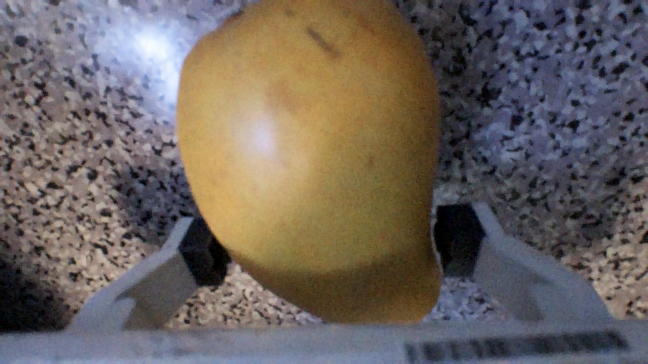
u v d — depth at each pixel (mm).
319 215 70
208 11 112
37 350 66
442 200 135
